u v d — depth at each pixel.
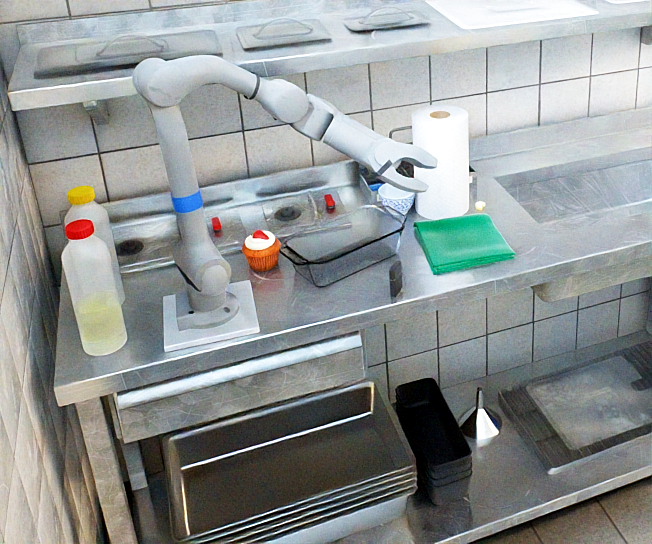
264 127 1.896
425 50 1.651
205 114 1.829
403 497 1.898
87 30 1.653
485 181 2.007
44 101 1.401
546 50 2.122
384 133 2.024
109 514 1.494
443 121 1.765
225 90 1.827
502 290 1.638
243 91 1.396
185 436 1.949
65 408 1.670
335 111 1.504
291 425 2.053
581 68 2.187
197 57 1.328
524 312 2.427
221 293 1.477
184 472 1.958
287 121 1.447
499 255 1.678
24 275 1.483
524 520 1.964
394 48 1.622
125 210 1.800
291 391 1.553
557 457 2.108
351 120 1.516
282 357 1.489
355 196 1.938
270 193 1.923
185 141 1.353
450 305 1.599
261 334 1.462
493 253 1.684
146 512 1.954
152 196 1.815
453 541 1.892
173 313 1.499
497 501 1.981
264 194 1.917
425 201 1.827
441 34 1.672
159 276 1.632
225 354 1.439
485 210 1.874
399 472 1.863
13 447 1.184
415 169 1.824
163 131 1.330
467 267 1.655
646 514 2.185
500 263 1.671
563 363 2.443
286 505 1.752
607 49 2.197
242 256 1.699
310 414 2.067
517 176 2.059
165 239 1.741
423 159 1.522
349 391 2.094
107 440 1.437
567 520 2.168
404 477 1.871
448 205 1.822
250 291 1.562
